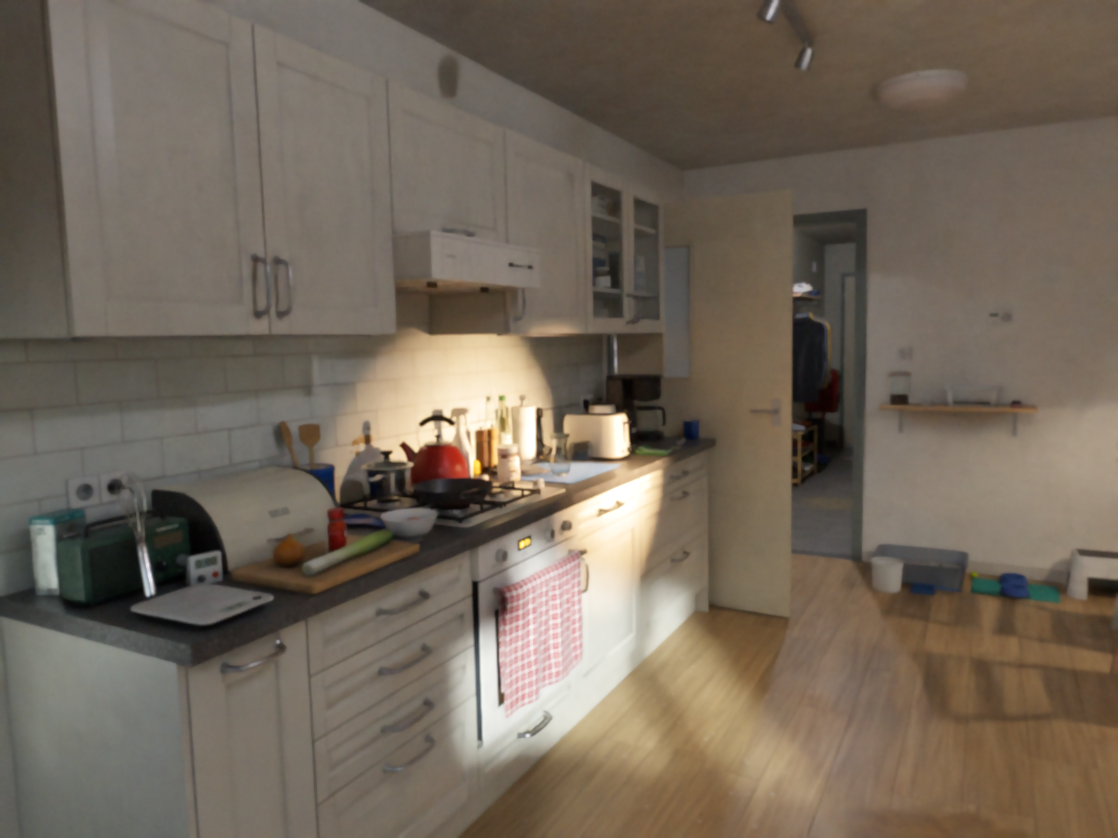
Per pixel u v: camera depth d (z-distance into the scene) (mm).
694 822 2322
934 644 3606
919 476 4744
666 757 2685
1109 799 2391
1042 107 3944
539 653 2343
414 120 2282
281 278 1861
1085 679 3212
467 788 2195
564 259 3096
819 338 7269
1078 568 4182
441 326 2895
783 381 3871
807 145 4630
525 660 2265
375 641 1845
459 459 2630
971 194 4475
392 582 1832
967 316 4542
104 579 1591
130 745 1481
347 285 2054
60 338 1674
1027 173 4338
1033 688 3141
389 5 2589
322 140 1965
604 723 2932
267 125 1814
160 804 1453
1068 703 3009
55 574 1652
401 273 2205
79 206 1445
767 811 2368
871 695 3111
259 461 2251
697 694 3153
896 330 4728
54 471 1756
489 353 3275
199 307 1670
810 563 4923
